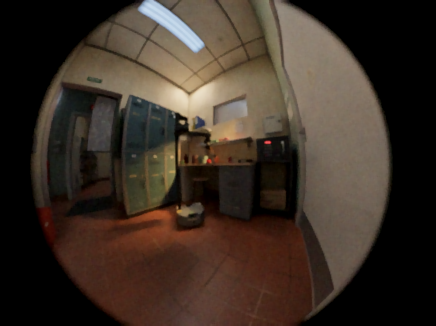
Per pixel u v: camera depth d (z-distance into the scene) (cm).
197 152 227.1
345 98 15.2
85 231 51.8
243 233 82.8
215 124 200.5
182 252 61.7
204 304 24.9
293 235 66.1
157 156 136.7
